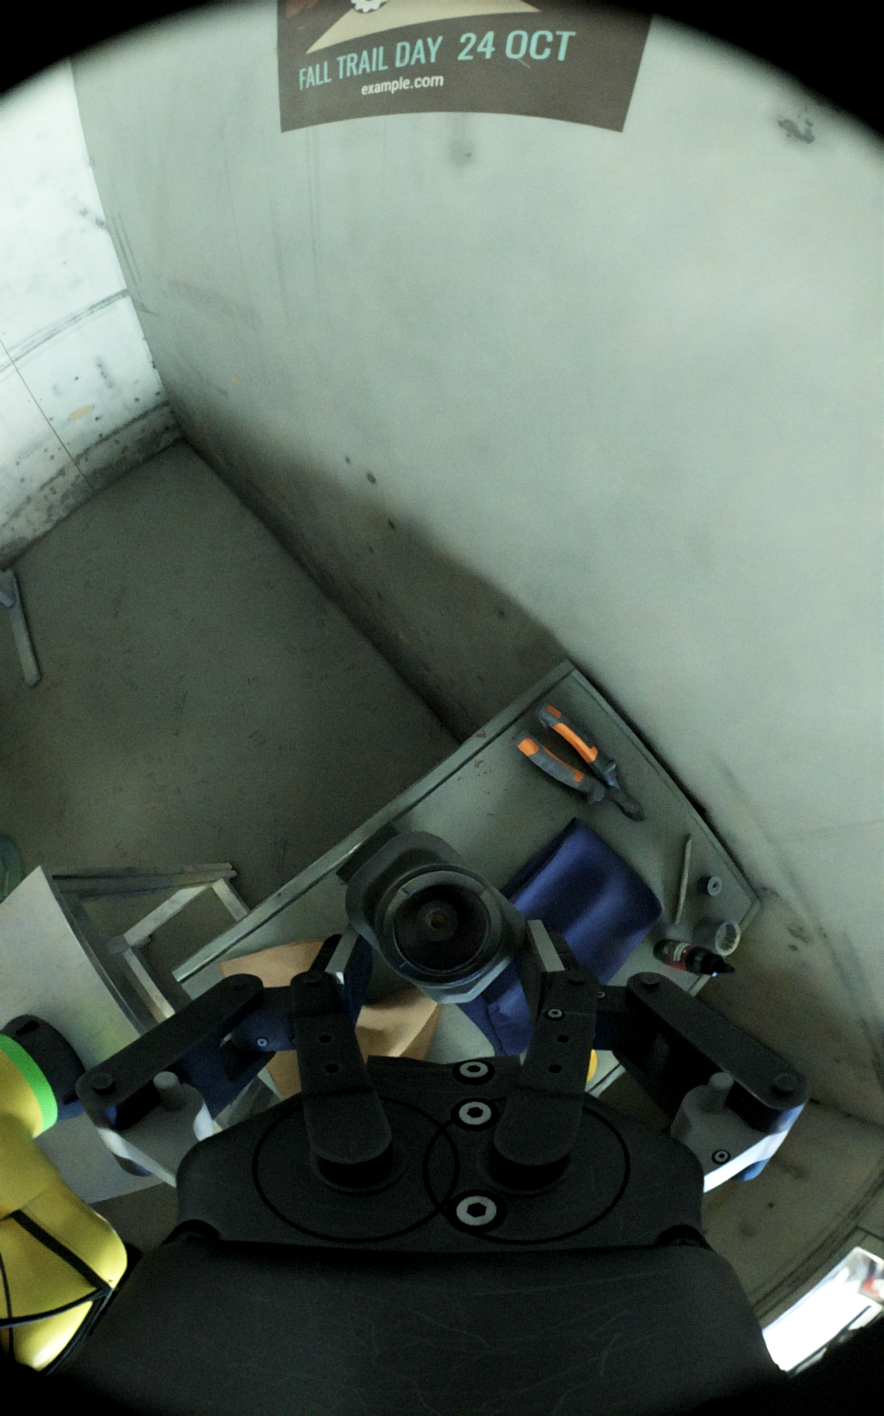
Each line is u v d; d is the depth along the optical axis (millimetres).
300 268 355
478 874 131
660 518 309
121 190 314
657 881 453
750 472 212
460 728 1150
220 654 1276
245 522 1433
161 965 996
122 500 1469
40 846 1056
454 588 693
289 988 101
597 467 325
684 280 139
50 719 1180
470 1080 62
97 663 1248
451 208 188
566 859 444
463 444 437
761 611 277
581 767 490
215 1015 78
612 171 93
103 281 698
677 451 251
